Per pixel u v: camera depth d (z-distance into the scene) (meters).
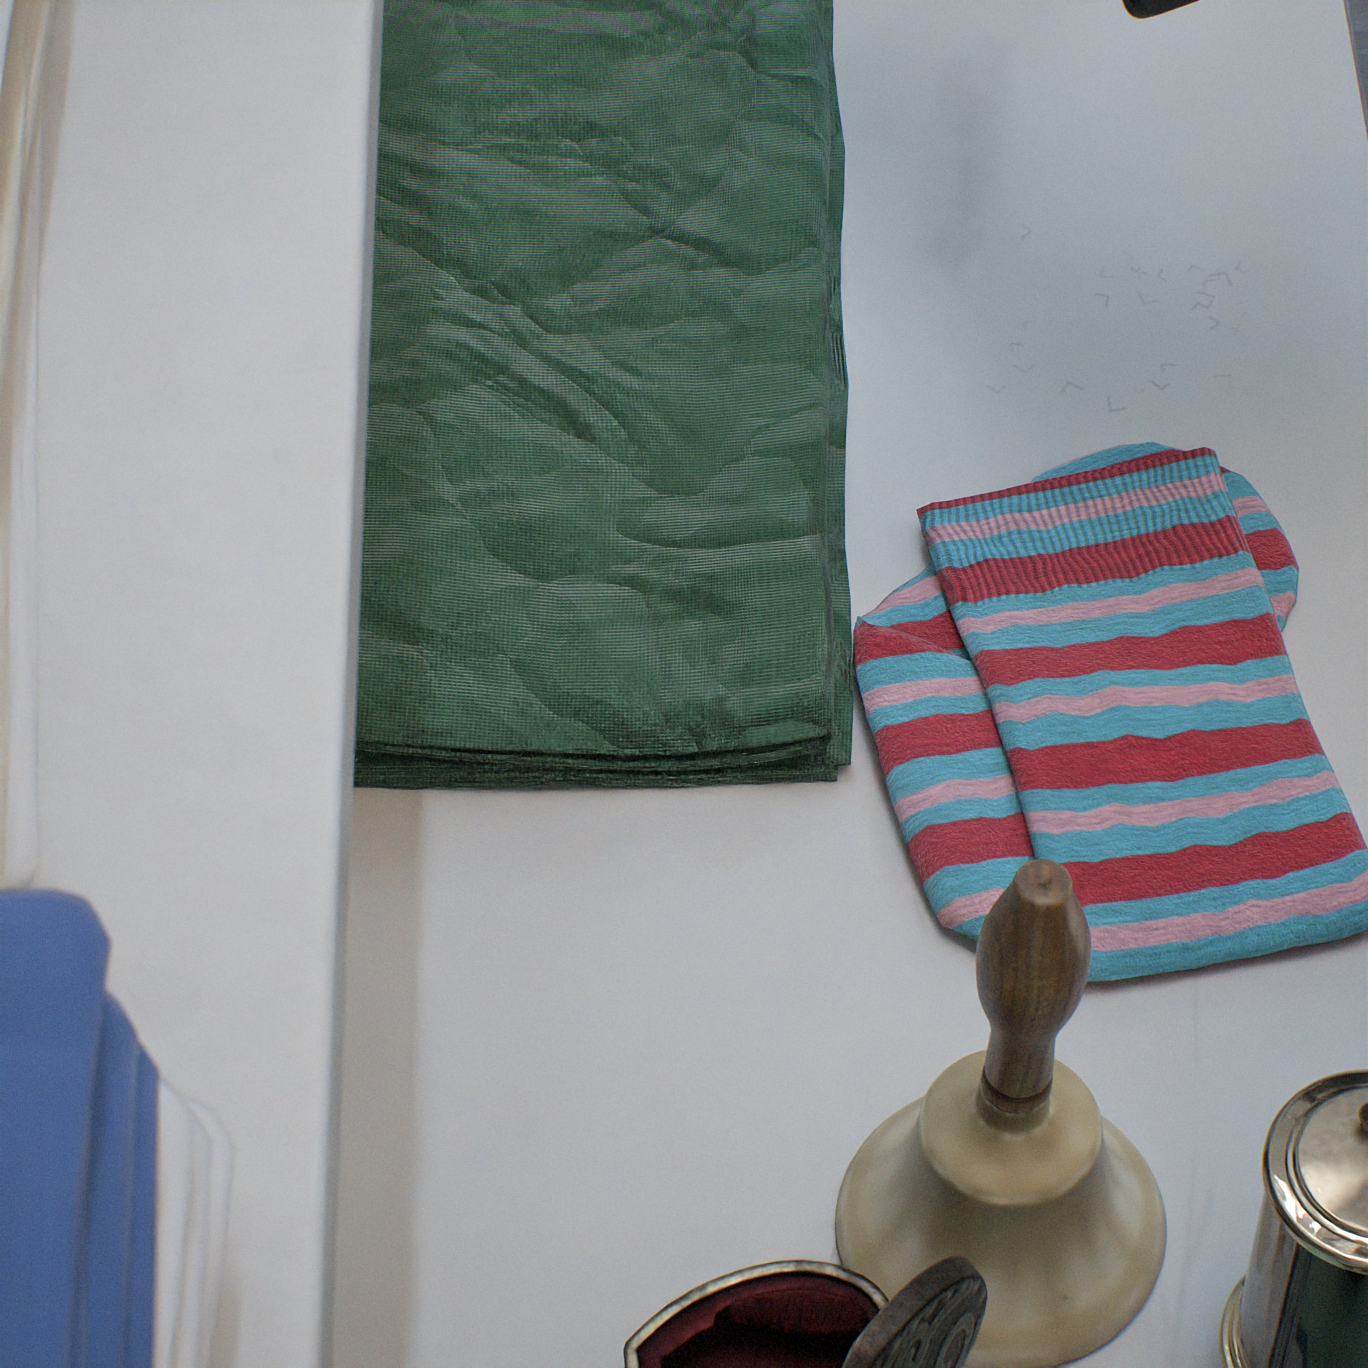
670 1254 0.995
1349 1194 0.886
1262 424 1.153
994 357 1.171
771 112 1.195
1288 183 1.211
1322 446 1.148
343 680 0.596
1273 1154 0.896
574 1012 1.038
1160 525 1.116
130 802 0.582
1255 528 1.122
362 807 1.079
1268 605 1.100
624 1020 1.036
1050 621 1.094
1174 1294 0.984
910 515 1.136
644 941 1.051
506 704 1.074
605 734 1.069
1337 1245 0.881
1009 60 1.245
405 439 1.128
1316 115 1.228
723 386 1.138
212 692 0.594
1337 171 1.213
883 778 1.081
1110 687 1.074
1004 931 0.876
